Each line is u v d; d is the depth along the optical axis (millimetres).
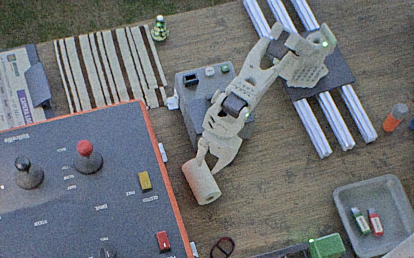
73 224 964
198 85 1120
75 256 948
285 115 1181
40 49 1199
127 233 964
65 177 988
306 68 1167
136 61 1196
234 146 984
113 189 986
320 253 989
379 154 1165
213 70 1122
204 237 1094
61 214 968
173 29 1230
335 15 1261
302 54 1019
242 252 1088
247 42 1229
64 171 992
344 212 1118
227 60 1213
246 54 1220
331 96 1200
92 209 974
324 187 1137
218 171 1136
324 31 1129
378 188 1138
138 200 983
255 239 1097
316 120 1181
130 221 971
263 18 1225
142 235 964
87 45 1202
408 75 1224
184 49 1216
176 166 1135
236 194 1123
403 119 1192
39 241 952
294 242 1100
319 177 1143
